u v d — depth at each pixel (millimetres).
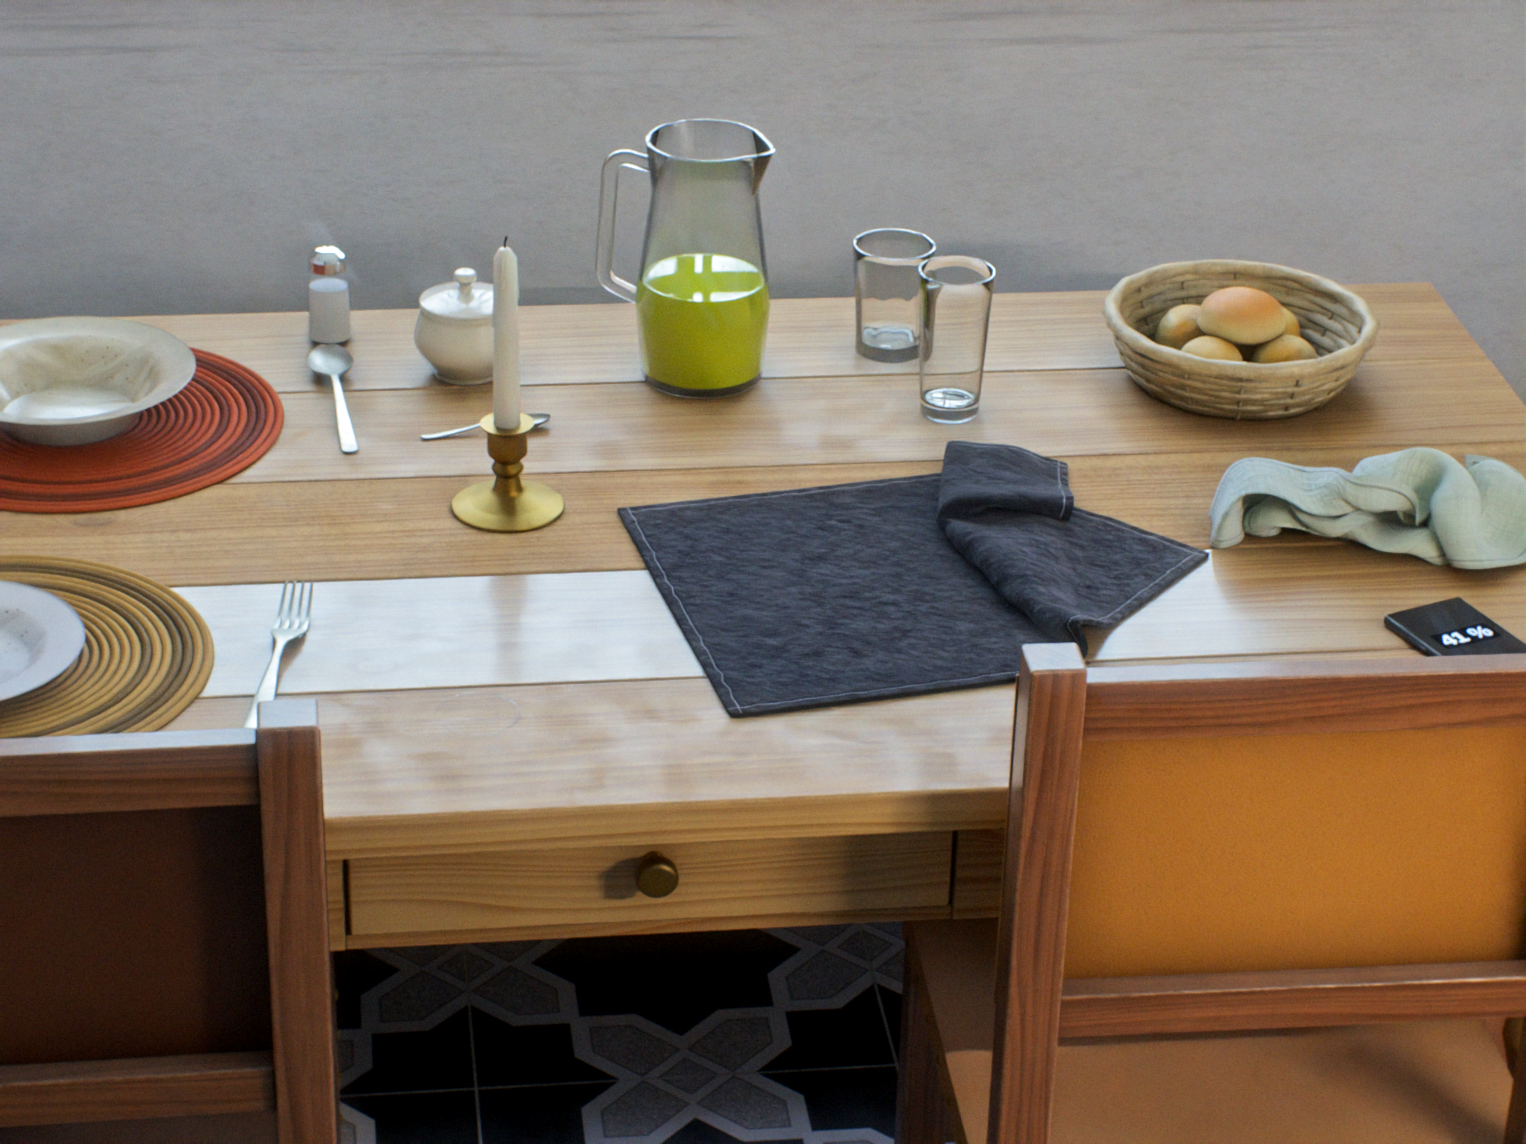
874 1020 3338
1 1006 2180
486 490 2642
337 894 2353
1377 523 2649
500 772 2294
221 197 3264
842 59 3280
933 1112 2786
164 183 3250
